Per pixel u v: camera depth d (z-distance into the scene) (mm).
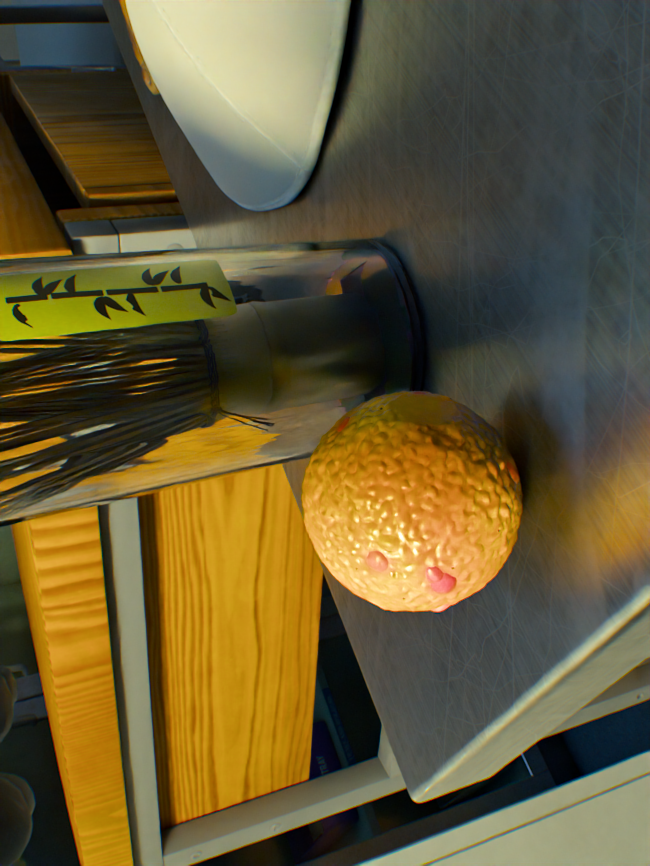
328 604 1765
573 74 148
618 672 197
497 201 174
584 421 160
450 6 178
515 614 193
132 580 497
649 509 148
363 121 222
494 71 168
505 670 201
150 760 578
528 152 163
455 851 774
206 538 537
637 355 145
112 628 509
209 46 243
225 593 566
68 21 1242
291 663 626
